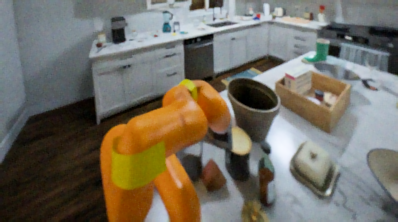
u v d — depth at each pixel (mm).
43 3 1976
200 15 3110
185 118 308
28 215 1092
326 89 977
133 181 224
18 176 1329
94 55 1727
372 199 505
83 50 2214
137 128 261
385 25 2160
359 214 474
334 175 560
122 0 2404
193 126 305
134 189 235
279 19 3060
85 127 1779
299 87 936
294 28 2725
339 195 518
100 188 1224
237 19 3220
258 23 3005
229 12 3468
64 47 2108
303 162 570
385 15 2154
